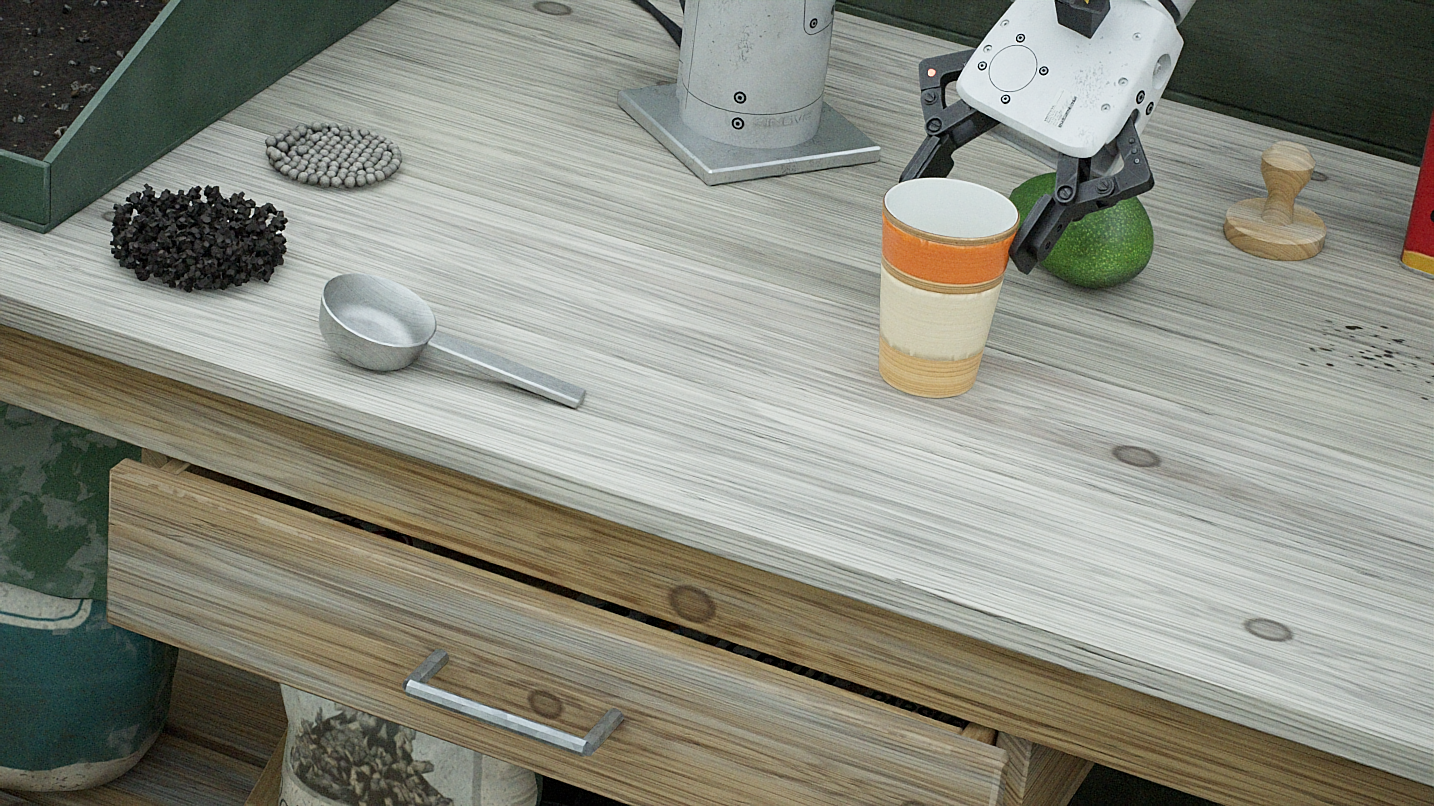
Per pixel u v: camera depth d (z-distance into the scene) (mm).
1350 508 2029
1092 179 2101
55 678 2566
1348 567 1973
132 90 2205
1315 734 1849
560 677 2047
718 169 2304
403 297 2082
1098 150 2061
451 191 2264
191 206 2144
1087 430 2077
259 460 2102
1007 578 1927
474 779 2418
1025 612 1899
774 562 1944
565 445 2003
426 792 2428
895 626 1965
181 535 2121
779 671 2015
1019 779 2000
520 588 2063
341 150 2282
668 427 2032
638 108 2373
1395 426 2119
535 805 2455
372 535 2097
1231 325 2210
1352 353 2194
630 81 2435
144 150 2240
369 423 2020
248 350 2061
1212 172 2401
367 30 2465
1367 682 1873
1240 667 1874
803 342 2136
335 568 2083
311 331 2088
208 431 2109
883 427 2057
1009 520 1980
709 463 2002
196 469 2158
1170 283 2252
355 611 2090
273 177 2256
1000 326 2179
